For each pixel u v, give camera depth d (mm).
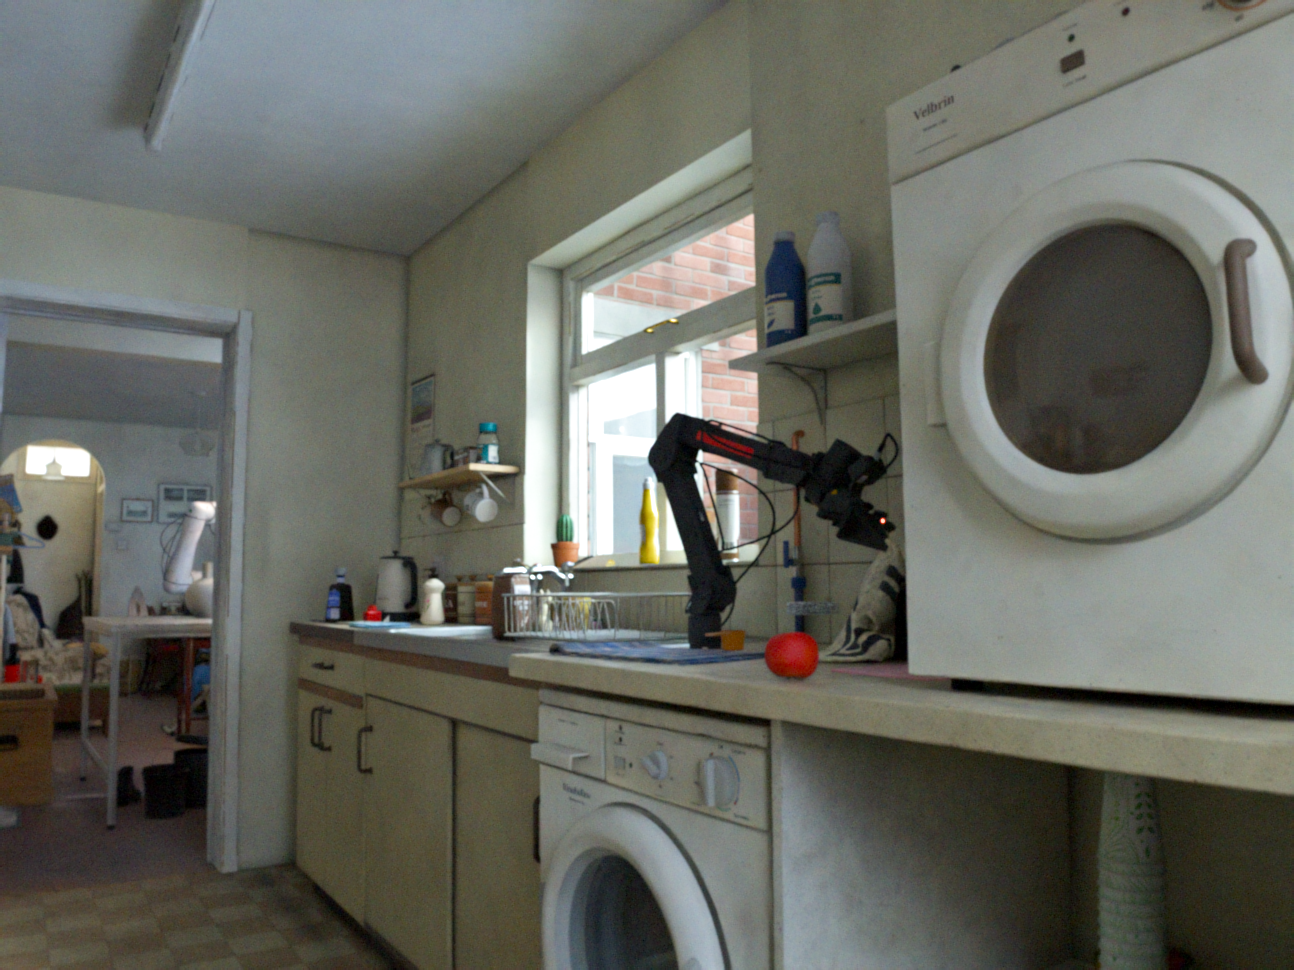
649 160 2524
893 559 1502
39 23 2281
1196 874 1279
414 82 2630
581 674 1459
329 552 3744
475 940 2057
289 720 3600
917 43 1776
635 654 1560
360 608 3790
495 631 2207
